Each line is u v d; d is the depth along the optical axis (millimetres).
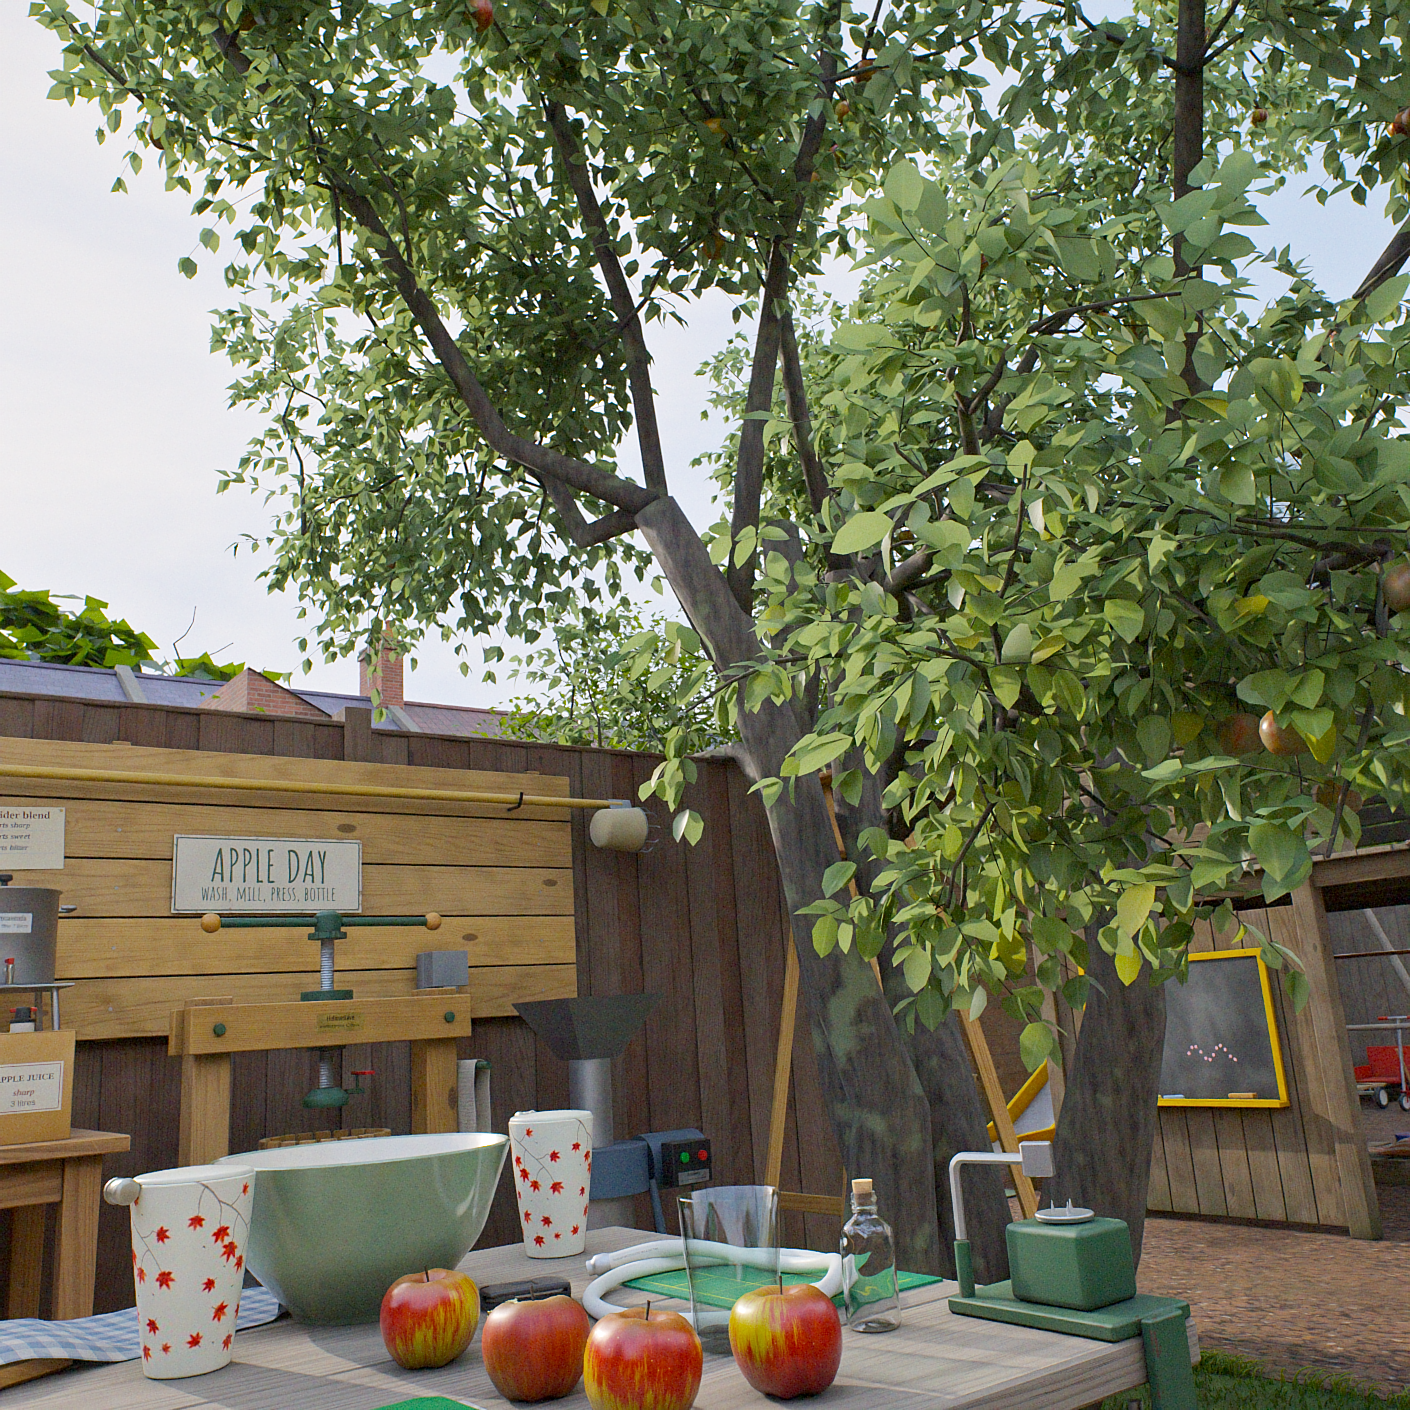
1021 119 2462
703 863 4323
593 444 3771
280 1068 3330
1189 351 2827
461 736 3872
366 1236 1010
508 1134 3670
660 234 3304
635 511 3341
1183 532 2160
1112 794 2406
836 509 2918
